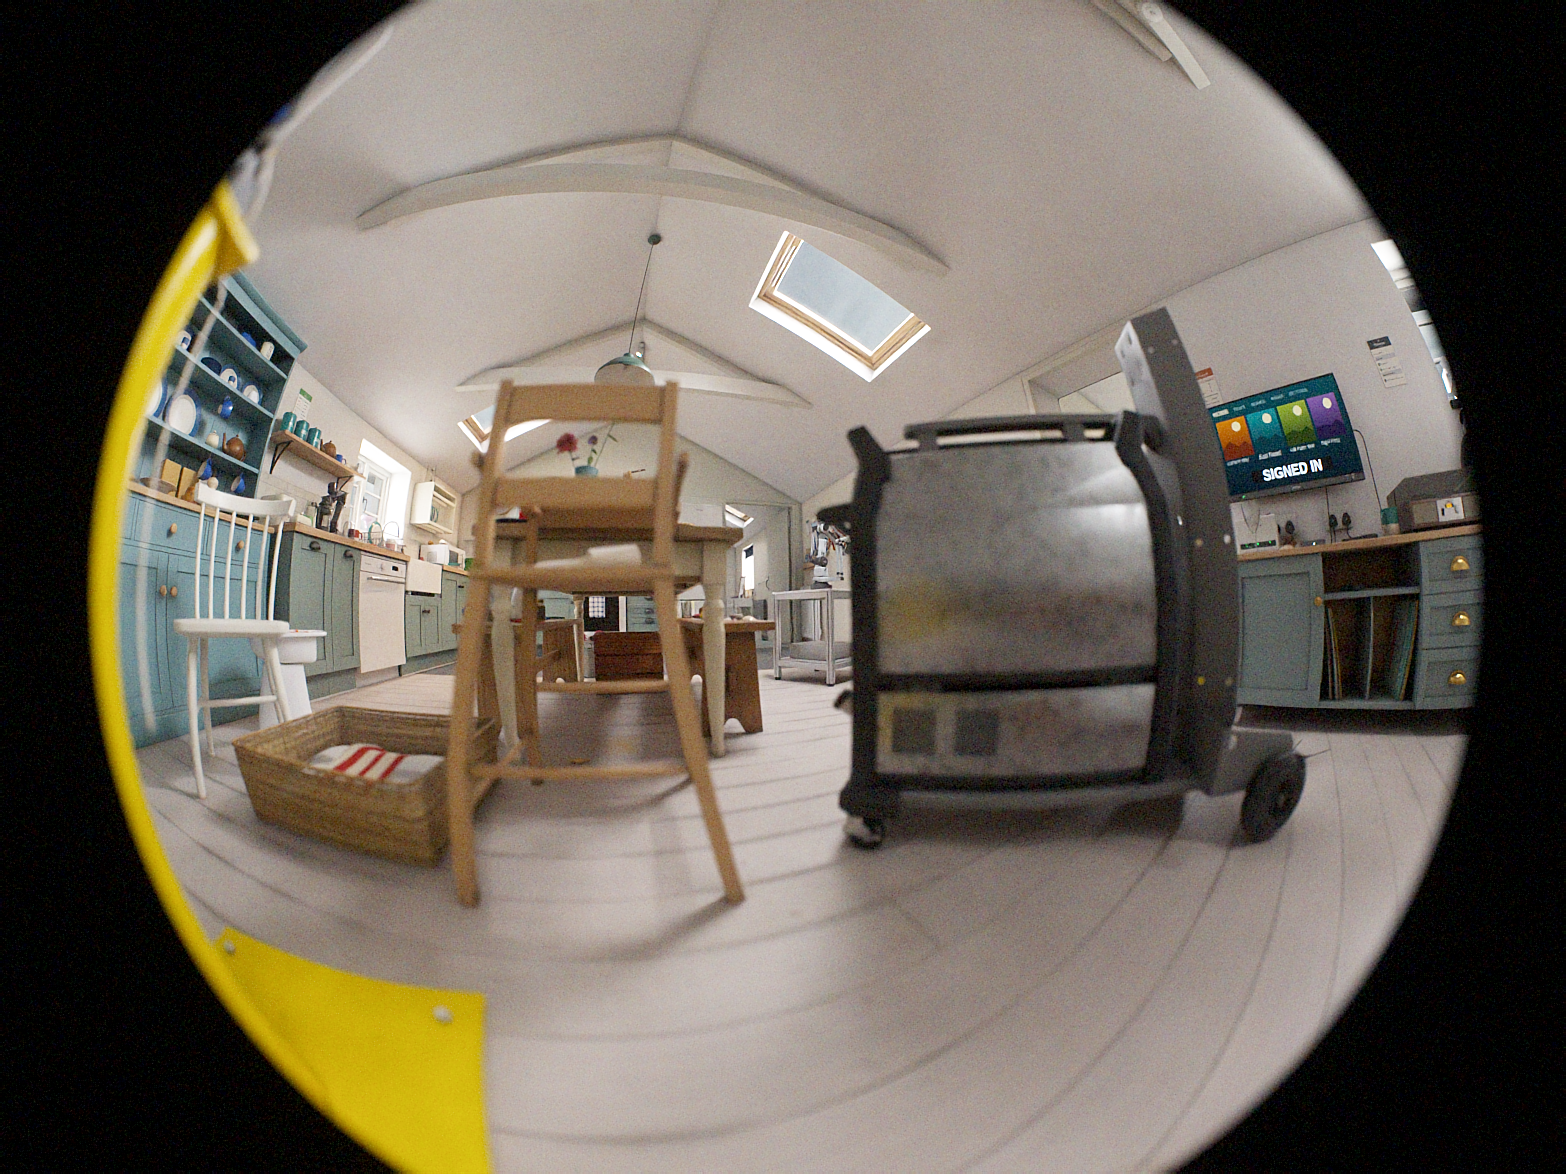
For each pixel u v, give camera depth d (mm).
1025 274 1414
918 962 356
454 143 522
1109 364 1661
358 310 964
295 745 427
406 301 1212
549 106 633
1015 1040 185
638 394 608
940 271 1650
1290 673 543
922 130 892
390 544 1900
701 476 5046
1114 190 697
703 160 1295
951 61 475
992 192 1068
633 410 605
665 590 603
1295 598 543
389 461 2266
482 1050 128
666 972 346
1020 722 595
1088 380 1894
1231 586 441
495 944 309
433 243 1003
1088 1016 174
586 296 2274
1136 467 522
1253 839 271
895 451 837
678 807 861
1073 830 585
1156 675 493
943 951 368
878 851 660
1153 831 473
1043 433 2023
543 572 538
